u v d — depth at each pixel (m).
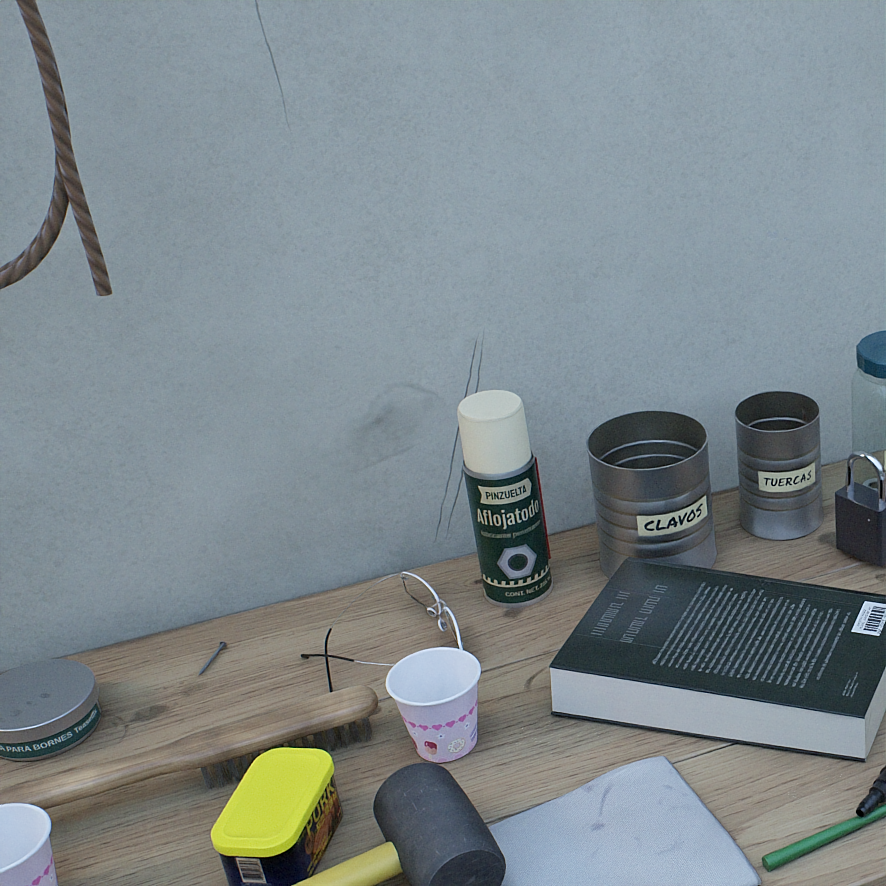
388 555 1.322
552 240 1.250
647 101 1.229
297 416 1.224
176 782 1.078
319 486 1.262
